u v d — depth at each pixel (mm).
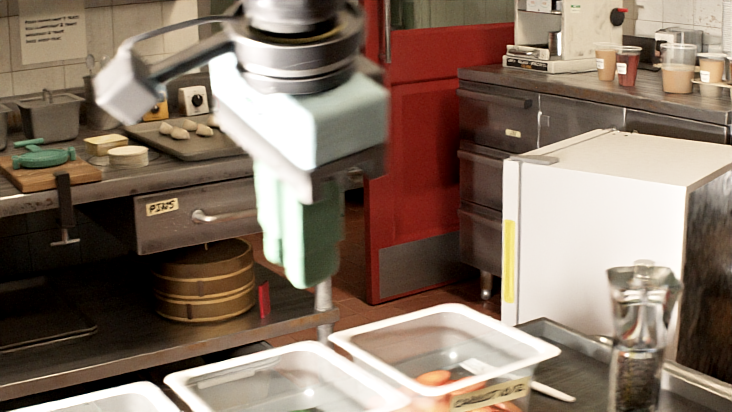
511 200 2224
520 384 902
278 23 452
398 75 3584
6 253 2593
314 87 465
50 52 2548
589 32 3380
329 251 550
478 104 3487
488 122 3456
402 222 3735
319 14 453
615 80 3163
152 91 449
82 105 2603
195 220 2051
